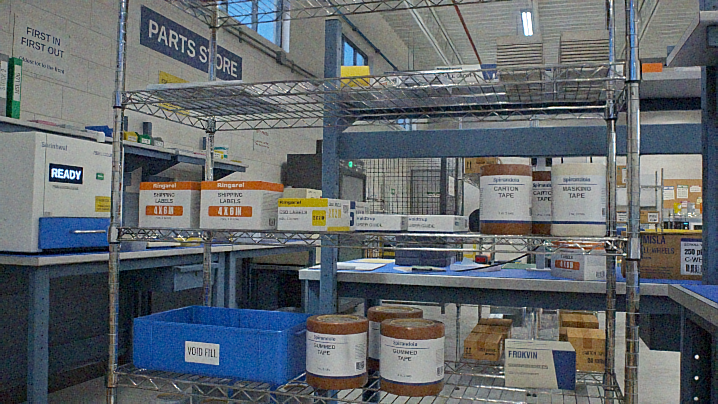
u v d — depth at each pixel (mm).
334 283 2006
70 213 2653
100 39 3861
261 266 5595
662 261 1886
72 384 3633
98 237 2793
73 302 3654
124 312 4106
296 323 1681
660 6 9541
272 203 1478
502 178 1260
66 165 2628
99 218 2801
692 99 1973
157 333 1497
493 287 1876
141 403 3334
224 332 1439
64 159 2617
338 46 2030
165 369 1492
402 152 1980
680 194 12394
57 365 3400
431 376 1325
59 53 3521
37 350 2418
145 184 1540
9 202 2493
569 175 1222
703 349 1425
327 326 1366
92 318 3811
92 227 2755
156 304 4447
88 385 3657
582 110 2079
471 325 6145
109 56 3945
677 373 4181
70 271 2599
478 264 2209
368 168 8800
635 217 1128
